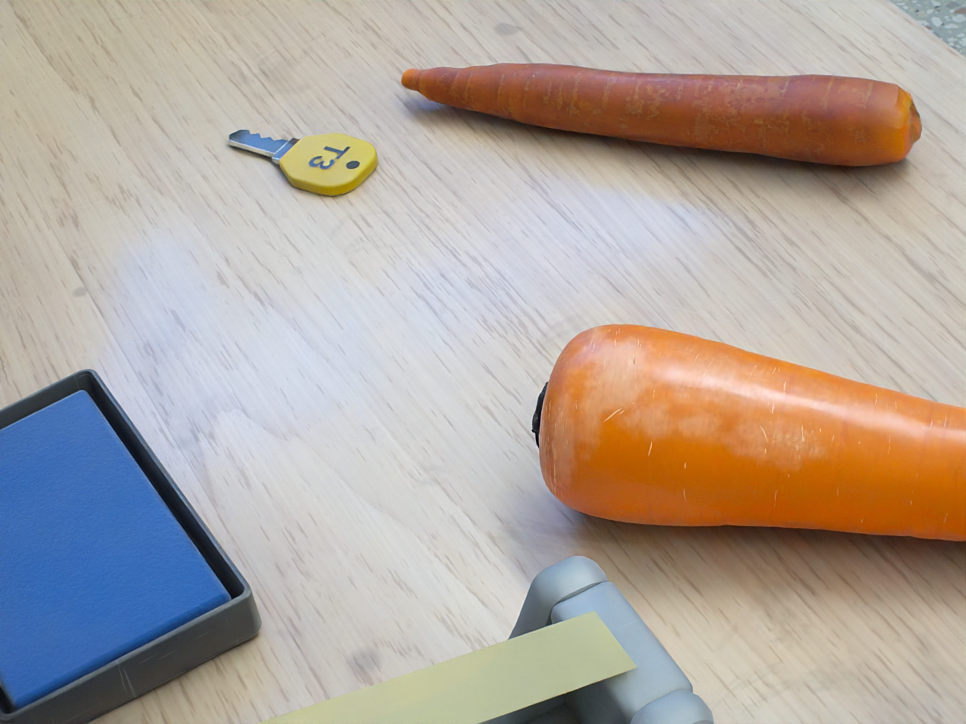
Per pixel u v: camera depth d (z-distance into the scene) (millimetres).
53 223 690
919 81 681
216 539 551
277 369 620
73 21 784
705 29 719
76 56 765
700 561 542
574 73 674
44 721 520
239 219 677
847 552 537
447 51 731
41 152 722
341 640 540
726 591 534
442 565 554
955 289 605
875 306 604
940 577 526
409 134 697
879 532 523
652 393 522
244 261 660
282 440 598
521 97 679
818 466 515
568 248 642
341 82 726
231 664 539
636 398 522
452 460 582
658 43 717
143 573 547
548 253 642
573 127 676
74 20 784
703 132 653
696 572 540
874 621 519
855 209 637
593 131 674
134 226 682
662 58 710
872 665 509
